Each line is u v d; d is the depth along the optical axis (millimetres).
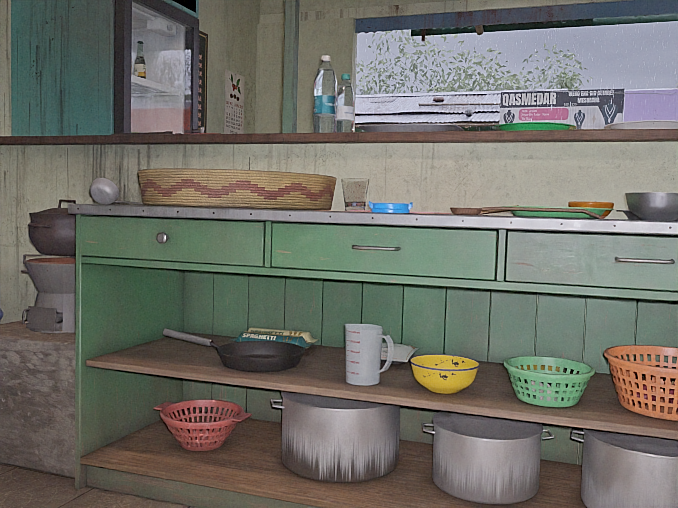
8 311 2852
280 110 5397
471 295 2182
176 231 1884
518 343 2141
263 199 1856
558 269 1556
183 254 1881
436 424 1879
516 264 1586
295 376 1910
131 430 2272
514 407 1664
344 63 5202
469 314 2187
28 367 2167
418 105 13291
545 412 1630
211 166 2499
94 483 2065
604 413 1635
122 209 1920
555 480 1967
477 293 2175
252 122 5431
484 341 2176
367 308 2300
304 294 2373
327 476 1895
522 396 1706
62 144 2709
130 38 2970
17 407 2190
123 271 2191
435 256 1648
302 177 1905
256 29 5417
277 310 2411
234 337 2458
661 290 1503
